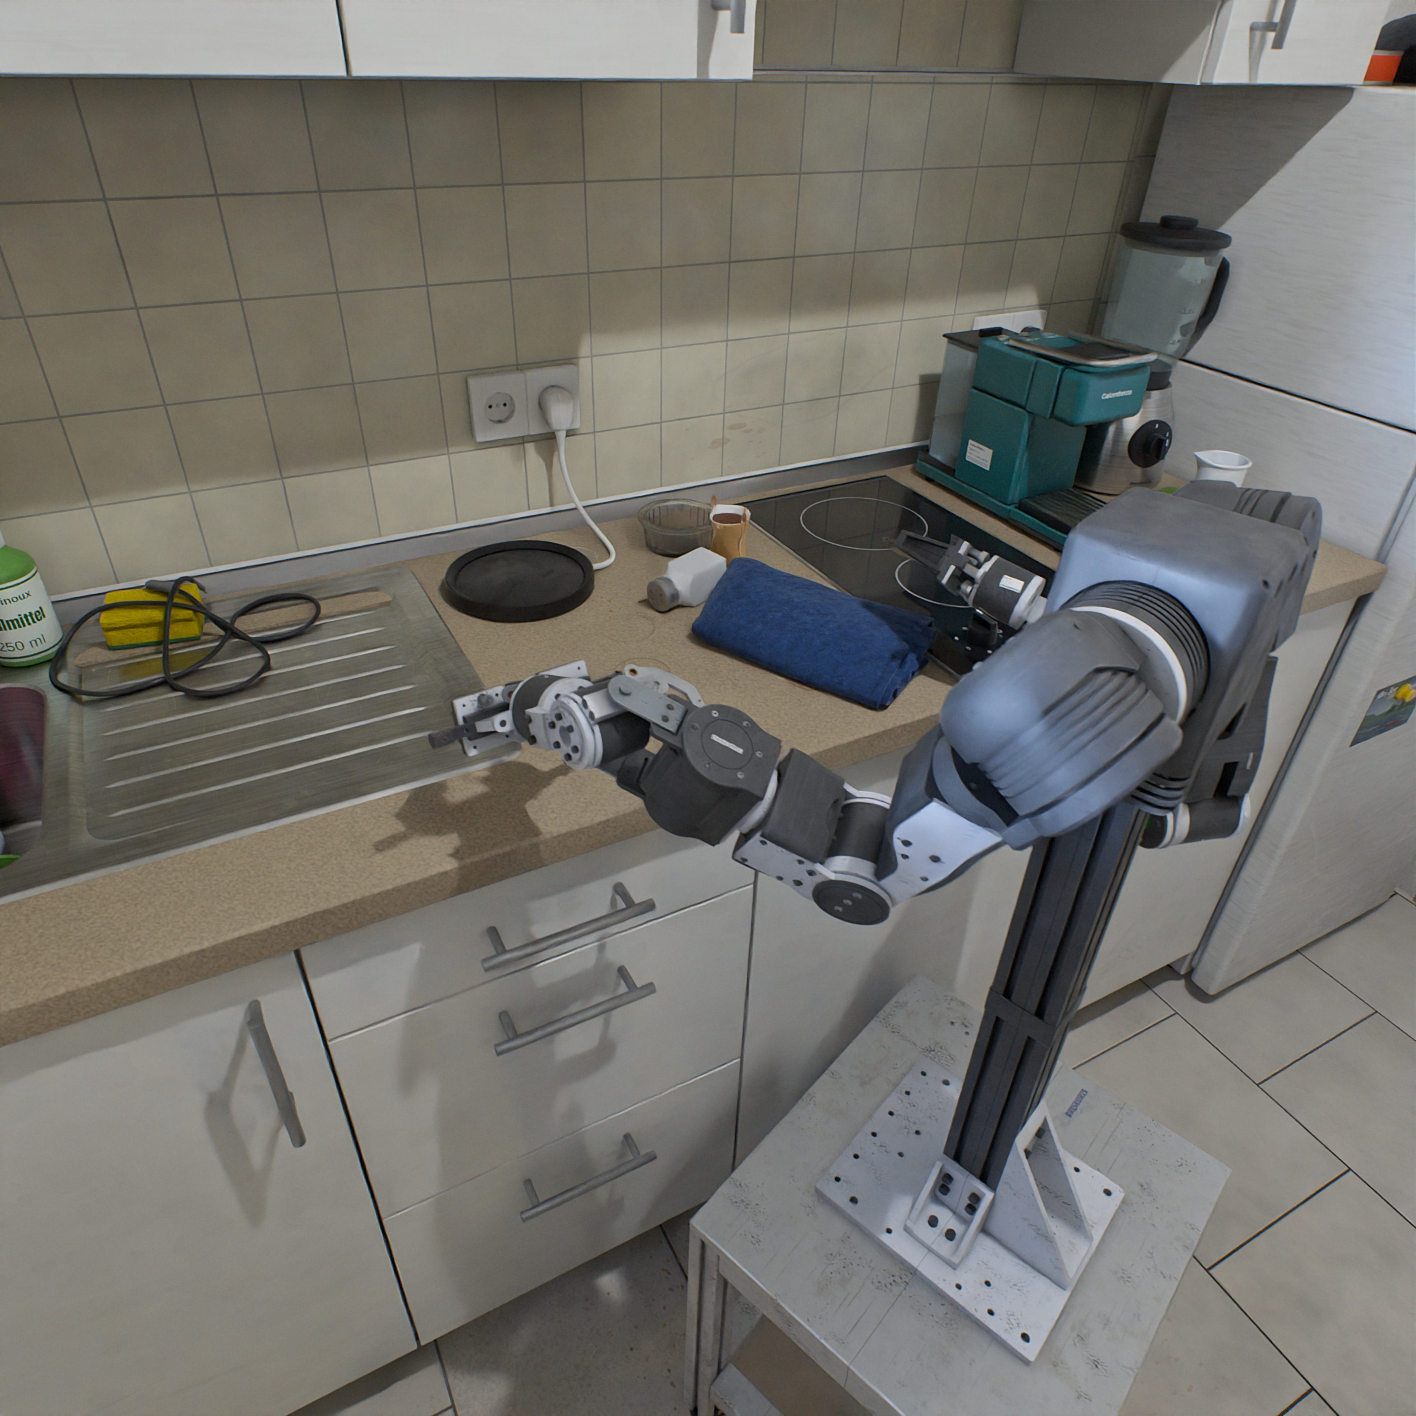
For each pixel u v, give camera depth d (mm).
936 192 1381
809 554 1309
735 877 1038
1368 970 1928
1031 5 1289
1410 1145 1623
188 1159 874
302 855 822
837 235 1342
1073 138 1442
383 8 717
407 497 1246
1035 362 1293
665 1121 1226
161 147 951
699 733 676
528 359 1228
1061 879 753
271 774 914
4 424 1006
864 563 1291
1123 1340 933
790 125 1232
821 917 1155
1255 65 1124
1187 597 575
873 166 1315
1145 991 1871
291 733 968
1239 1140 1622
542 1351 1337
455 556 1288
